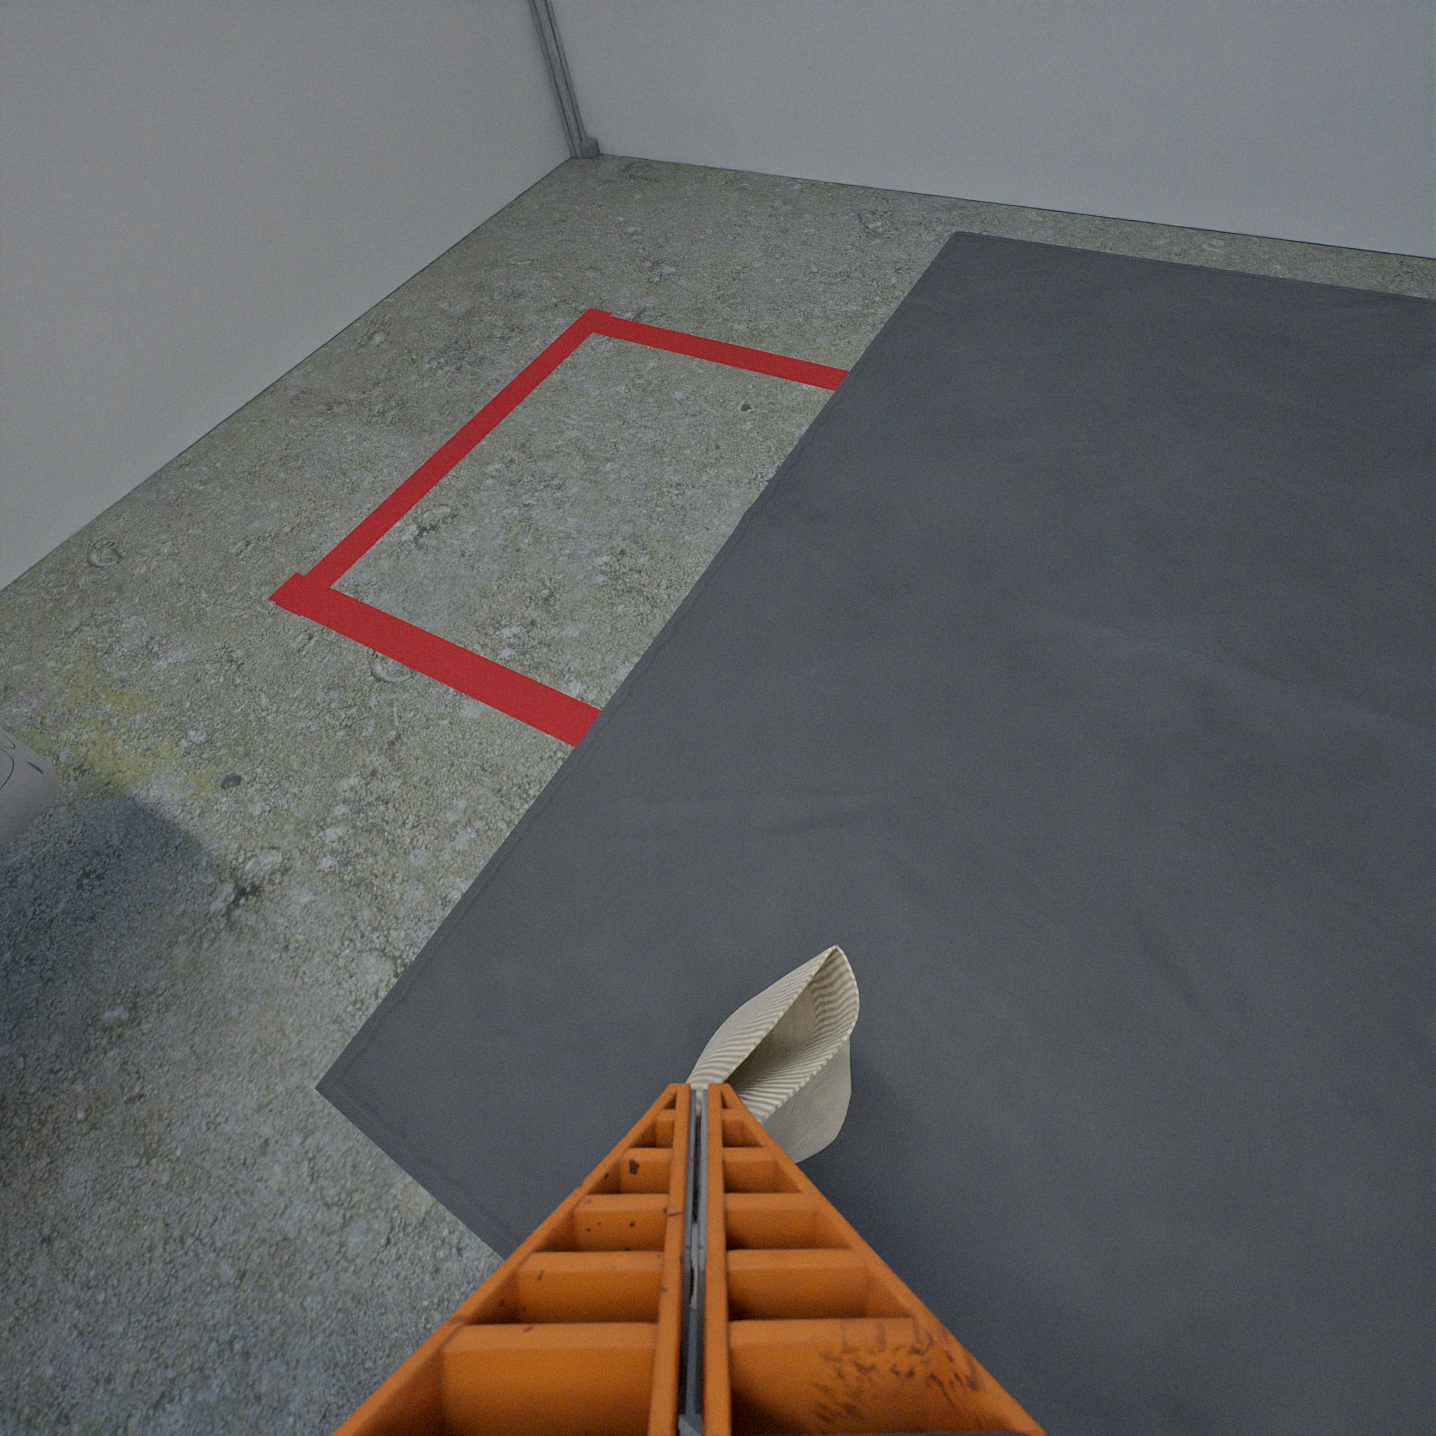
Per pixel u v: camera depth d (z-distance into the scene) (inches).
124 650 22.70
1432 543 19.18
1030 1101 13.48
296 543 24.53
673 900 16.32
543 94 36.44
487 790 18.46
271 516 25.47
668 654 20.10
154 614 23.44
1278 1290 11.70
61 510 25.61
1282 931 14.54
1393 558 19.07
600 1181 4.31
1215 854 15.50
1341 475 20.81
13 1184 14.76
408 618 22.03
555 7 34.27
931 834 16.46
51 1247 14.07
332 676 21.13
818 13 29.27
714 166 36.46
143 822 19.14
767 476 23.63
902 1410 3.31
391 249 32.53
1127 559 20.06
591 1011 15.24
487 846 17.61
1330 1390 11.04
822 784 17.44
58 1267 13.88
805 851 16.58
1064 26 25.89
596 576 22.08
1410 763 16.08
